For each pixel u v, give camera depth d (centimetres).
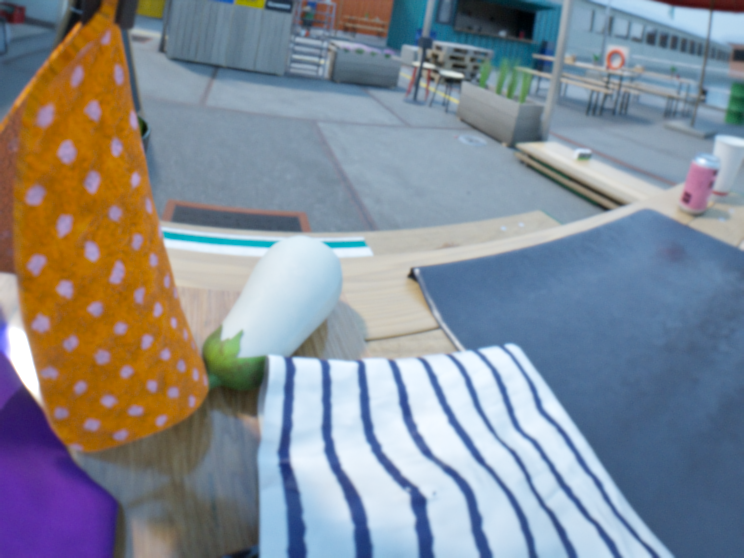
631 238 37.7
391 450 10.6
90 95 10.8
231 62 458.1
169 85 328.3
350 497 5.8
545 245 36.9
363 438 11.9
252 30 468.8
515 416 13.0
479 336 23.3
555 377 16.6
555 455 7.7
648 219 41.5
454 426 12.2
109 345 8.6
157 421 8.0
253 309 19.5
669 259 30.4
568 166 229.1
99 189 10.7
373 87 516.1
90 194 10.2
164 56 446.7
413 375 17.4
